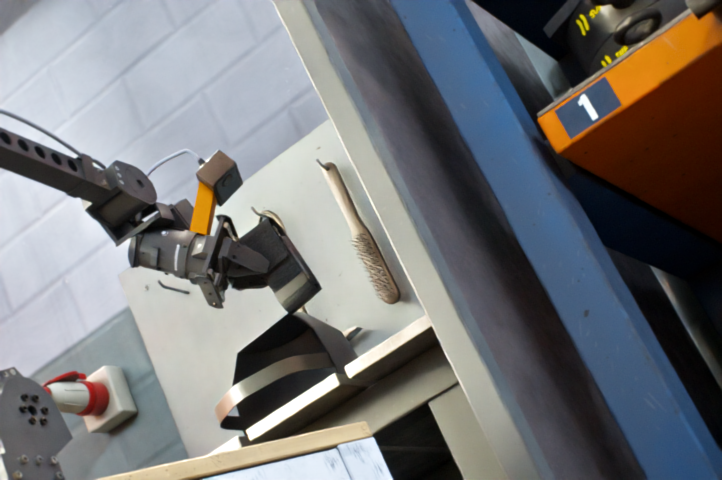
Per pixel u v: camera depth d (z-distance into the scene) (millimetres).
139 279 2403
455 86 1322
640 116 1258
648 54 1222
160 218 1625
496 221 1419
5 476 1108
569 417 1244
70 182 1545
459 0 1377
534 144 1279
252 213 2292
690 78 1227
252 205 2295
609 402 1187
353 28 1397
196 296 2328
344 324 2159
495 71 1323
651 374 1171
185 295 2341
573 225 1232
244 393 1812
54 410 1211
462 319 1122
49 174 1517
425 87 1494
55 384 2290
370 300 2140
